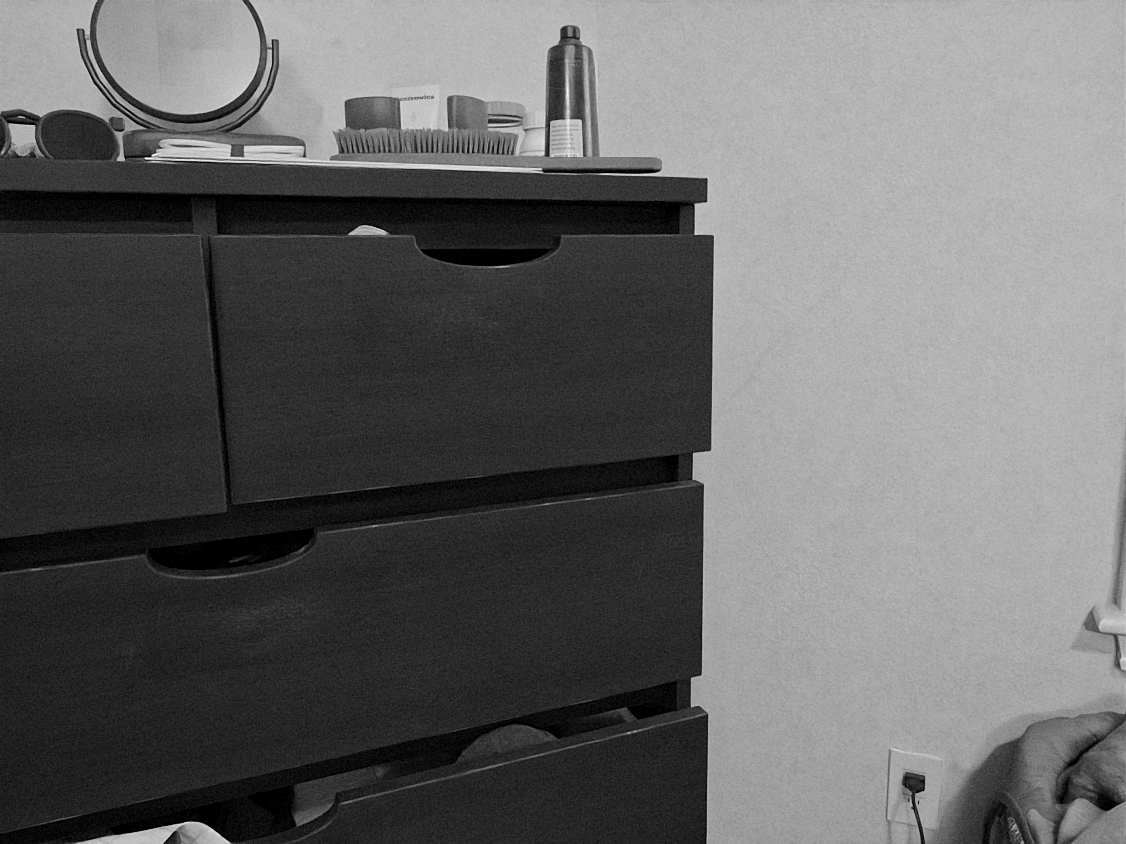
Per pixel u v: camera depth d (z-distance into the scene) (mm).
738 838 1316
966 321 1064
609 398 695
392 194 615
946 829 1185
